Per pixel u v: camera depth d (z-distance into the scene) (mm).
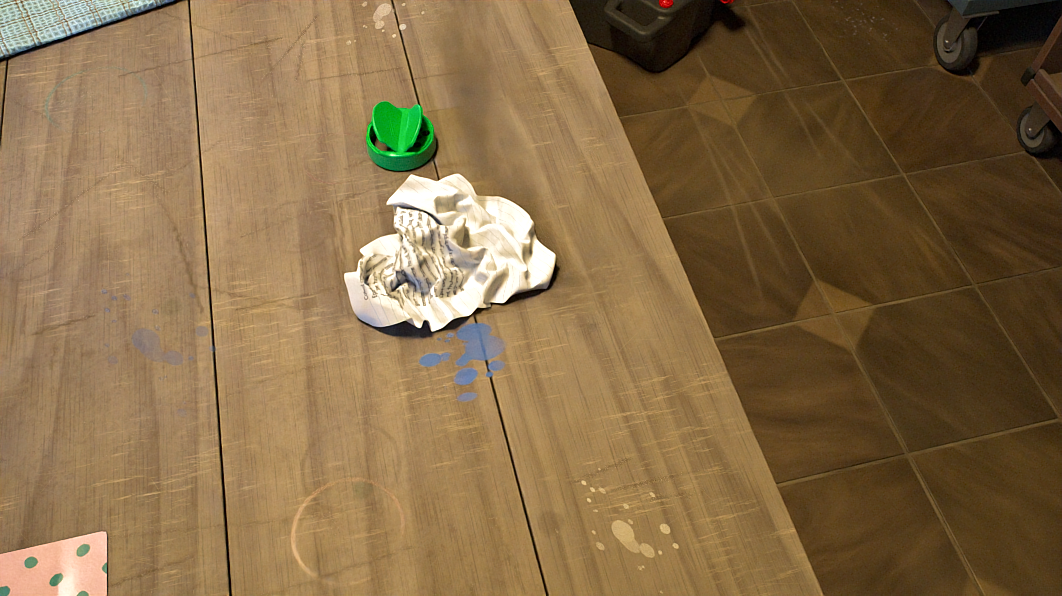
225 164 892
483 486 711
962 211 1887
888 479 1548
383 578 669
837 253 1818
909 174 1946
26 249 829
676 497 710
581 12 2087
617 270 832
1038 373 1672
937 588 1445
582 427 741
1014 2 1994
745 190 1906
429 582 668
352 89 956
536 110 945
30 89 944
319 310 799
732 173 1932
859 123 2025
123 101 938
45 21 992
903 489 1538
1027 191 1923
